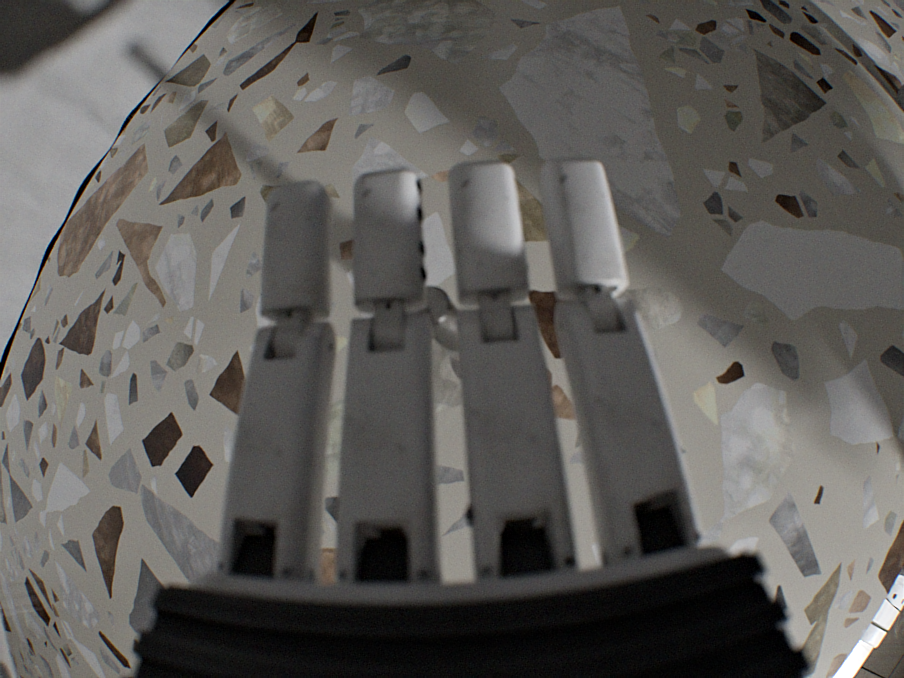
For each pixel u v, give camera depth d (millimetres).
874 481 178
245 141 313
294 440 72
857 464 184
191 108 343
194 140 330
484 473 67
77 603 270
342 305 266
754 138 234
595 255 86
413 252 89
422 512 64
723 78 246
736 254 224
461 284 87
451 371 245
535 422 71
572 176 90
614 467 65
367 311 94
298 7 344
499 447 69
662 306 228
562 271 88
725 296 222
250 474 68
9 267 320
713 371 216
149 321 299
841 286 205
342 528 63
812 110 228
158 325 296
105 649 256
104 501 280
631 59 262
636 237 238
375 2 322
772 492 195
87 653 259
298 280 88
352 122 294
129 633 254
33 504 302
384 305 88
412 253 88
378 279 87
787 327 210
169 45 354
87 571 273
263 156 305
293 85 316
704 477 206
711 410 212
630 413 70
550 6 285
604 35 270
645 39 264
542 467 66
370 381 78
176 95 355
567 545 59
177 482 267
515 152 263
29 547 296
